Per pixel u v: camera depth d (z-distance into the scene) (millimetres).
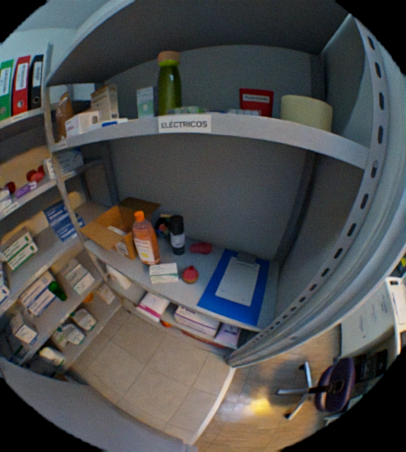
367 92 83
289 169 468
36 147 621
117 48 277
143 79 511
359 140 152
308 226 419
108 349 853
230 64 368
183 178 683
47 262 550
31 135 554
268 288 529
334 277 186
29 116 321
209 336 666
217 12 147
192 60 404
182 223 631
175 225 617
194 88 466
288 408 297
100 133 282
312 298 239
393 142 57
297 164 446
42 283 614
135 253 685
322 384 237
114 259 674
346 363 192
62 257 967
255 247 689
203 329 649
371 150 93
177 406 491
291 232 552
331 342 676
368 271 115
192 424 339
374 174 102
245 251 727
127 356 836
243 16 147
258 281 561
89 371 613
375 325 304
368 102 91
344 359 226
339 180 247
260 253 692
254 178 546
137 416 358
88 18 304
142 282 577
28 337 331
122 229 869
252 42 266
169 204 794
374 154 92
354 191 182
